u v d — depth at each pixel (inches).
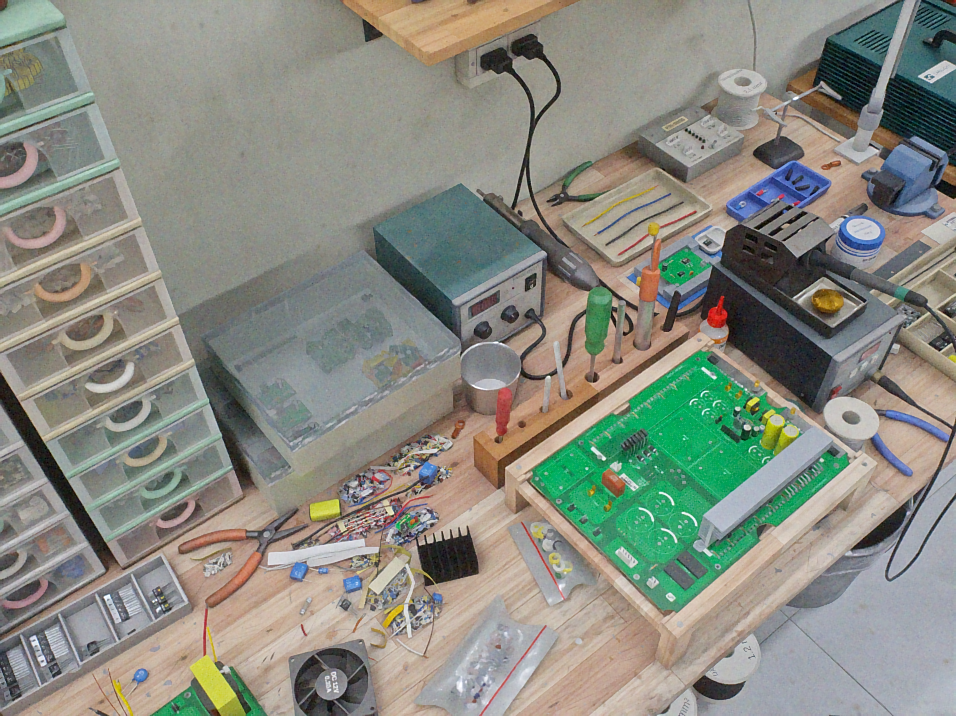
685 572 39.26
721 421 44.52
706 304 51.50
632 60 58.49
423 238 50.13
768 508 41.41
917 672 69.87
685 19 59.37
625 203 59.18
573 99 57.17
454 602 41.85
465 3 38.55
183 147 42.22
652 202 58.92
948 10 69.12
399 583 42.17
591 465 42.98
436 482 45.77
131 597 41.86
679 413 44.85
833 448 43.24
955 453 46.73
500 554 43.36
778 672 69.94
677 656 39.37
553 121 57.23
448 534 44.07
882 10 69.58
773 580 42.37
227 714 37.23
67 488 46.03
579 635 40.78
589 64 56.16
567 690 39.24
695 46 61.73
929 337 51.53
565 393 46.46
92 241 31.71
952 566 75.39
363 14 38.77
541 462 43.15
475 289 47.55
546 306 53.58
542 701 38.96
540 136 57.31
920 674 69.77
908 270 53.96
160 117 40.64
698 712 68.08
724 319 48.77
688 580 39.03
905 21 56.05
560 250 50.14
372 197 51.46
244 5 39.96
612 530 40.78
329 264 52.49
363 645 39.54
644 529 40.80
